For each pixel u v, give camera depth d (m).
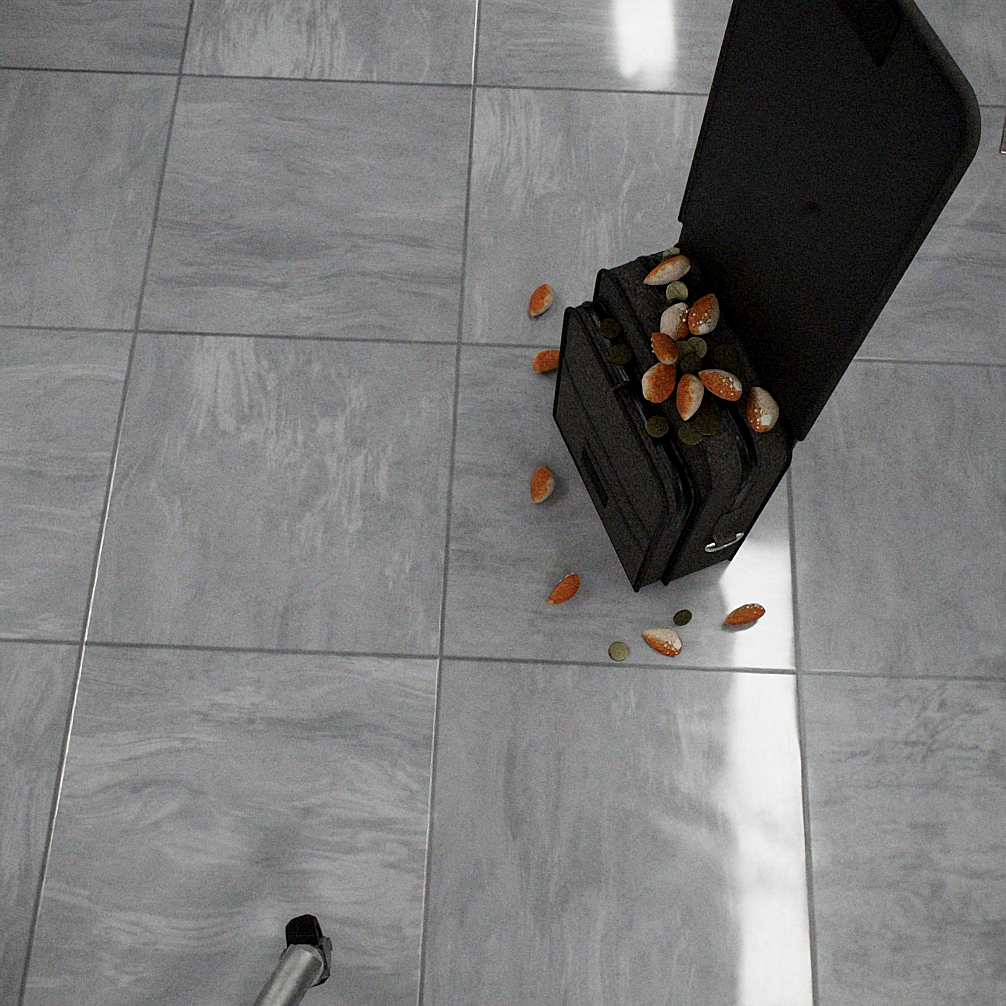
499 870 0.926
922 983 0.900
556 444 1.059
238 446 1.054
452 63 1.211
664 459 0.830
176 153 1.167
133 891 0.917
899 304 1.115
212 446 1.054
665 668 0.986
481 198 1.152
